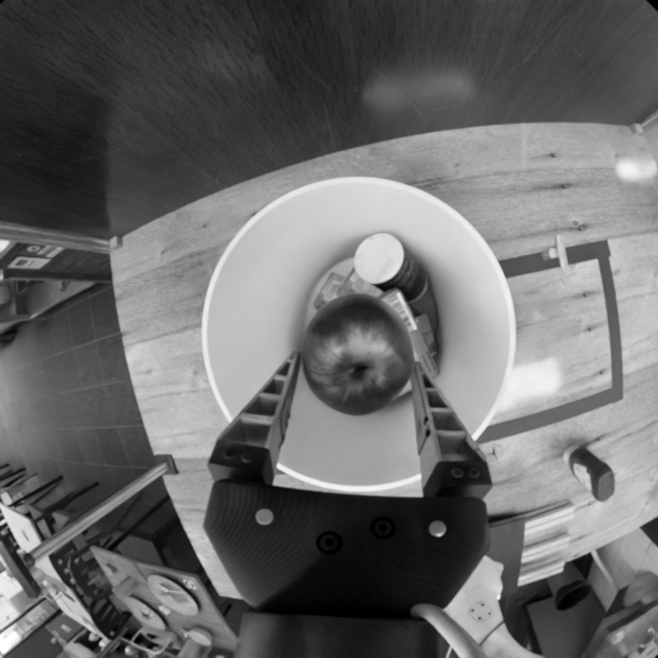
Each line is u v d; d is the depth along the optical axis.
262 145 0.523
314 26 0.258
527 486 0.593
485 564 0.554
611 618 0.579
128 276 0.738
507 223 0.562
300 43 0.285
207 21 0.213
